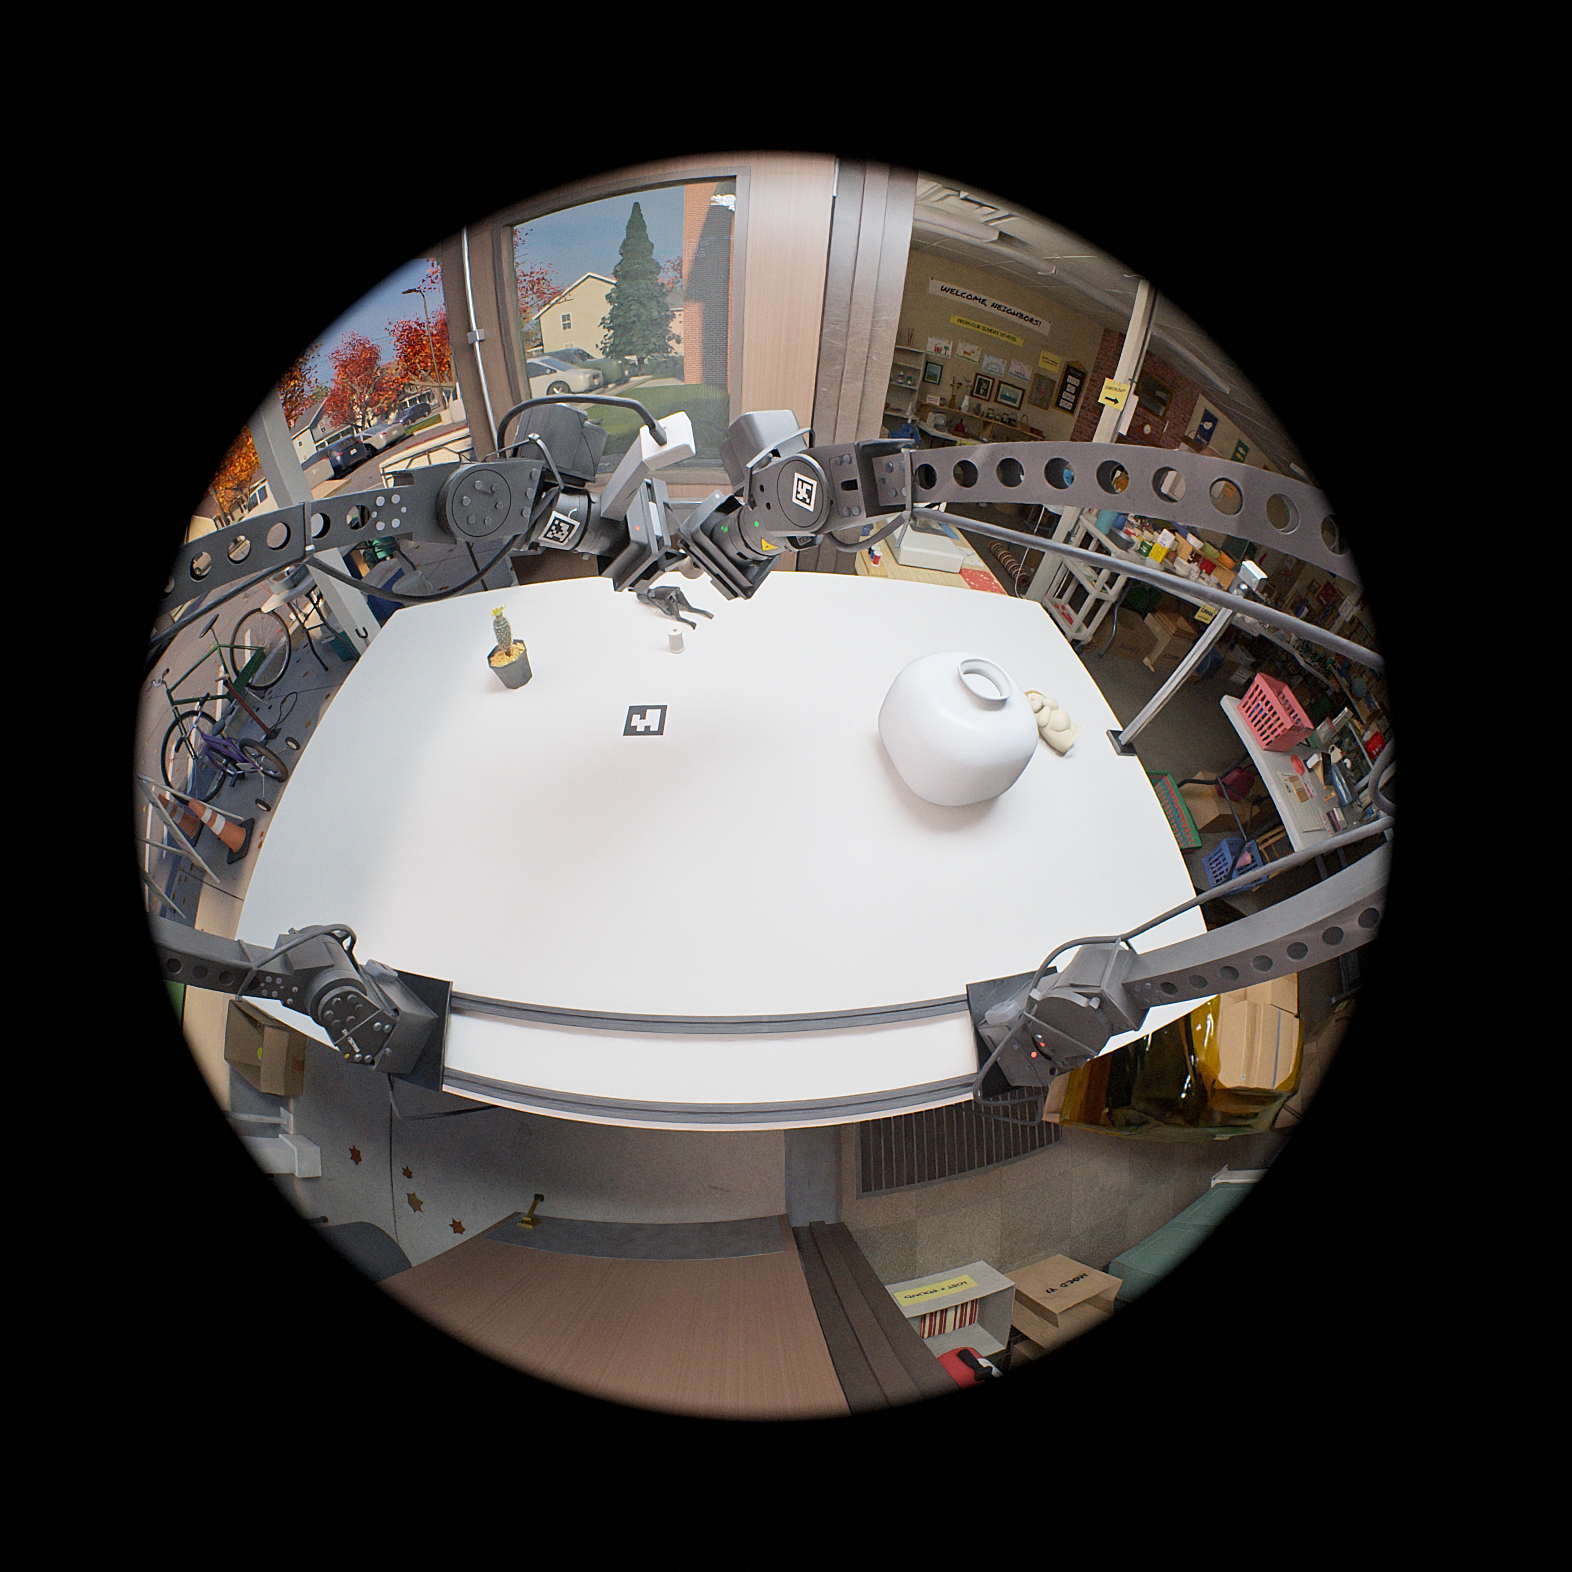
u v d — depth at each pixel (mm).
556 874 507
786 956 469
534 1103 339
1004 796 605
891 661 758
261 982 162
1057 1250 672
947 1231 793
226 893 1101
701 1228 780
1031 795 608
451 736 621
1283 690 987
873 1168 936
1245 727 1039
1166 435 2638
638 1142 959
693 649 749
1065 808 598
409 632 794
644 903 495
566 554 1018
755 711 671
